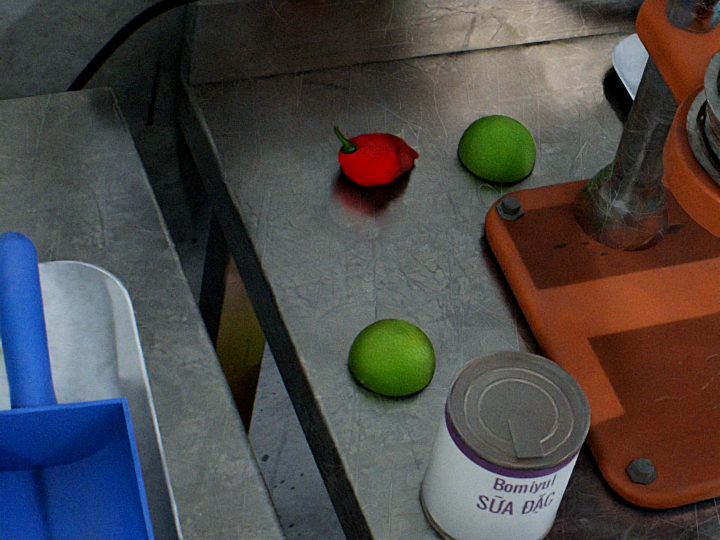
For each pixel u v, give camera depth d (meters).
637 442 1.177
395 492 1.135
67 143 1.161
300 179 1.267
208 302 1.411
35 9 1.250
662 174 1.254
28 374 0.991
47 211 1.126
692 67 1.146
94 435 1.006
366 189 1.275
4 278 1.012
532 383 1.104
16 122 1.162
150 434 1.029
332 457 1.150
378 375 1.168
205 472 1.042
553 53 1.396
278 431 1.694
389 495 1.133
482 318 1.230
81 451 1.012
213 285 1.393
